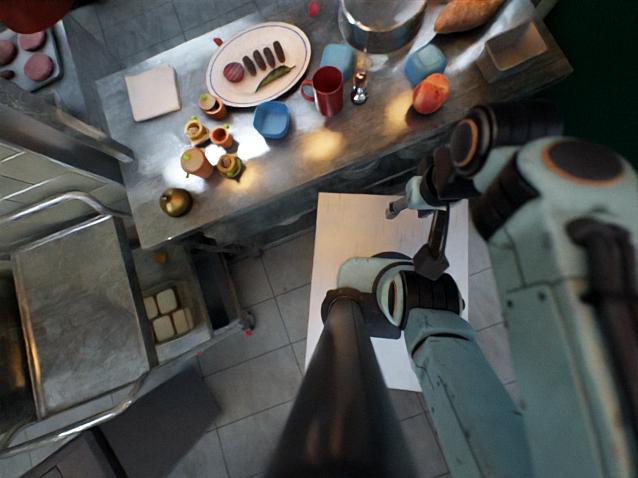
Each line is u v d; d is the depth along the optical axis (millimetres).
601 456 83
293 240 1610
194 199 734
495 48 686
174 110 774
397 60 729
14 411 961
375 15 679
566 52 764
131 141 782
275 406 1486
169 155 762
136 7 1985
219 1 1916
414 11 668
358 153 703
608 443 82
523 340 118
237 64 744
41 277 816
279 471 65
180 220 730
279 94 730
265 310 1568
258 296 1584
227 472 1465
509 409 170
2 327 1018
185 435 1214
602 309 91
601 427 84
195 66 796
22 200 711
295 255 1595
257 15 798
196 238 927
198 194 735
